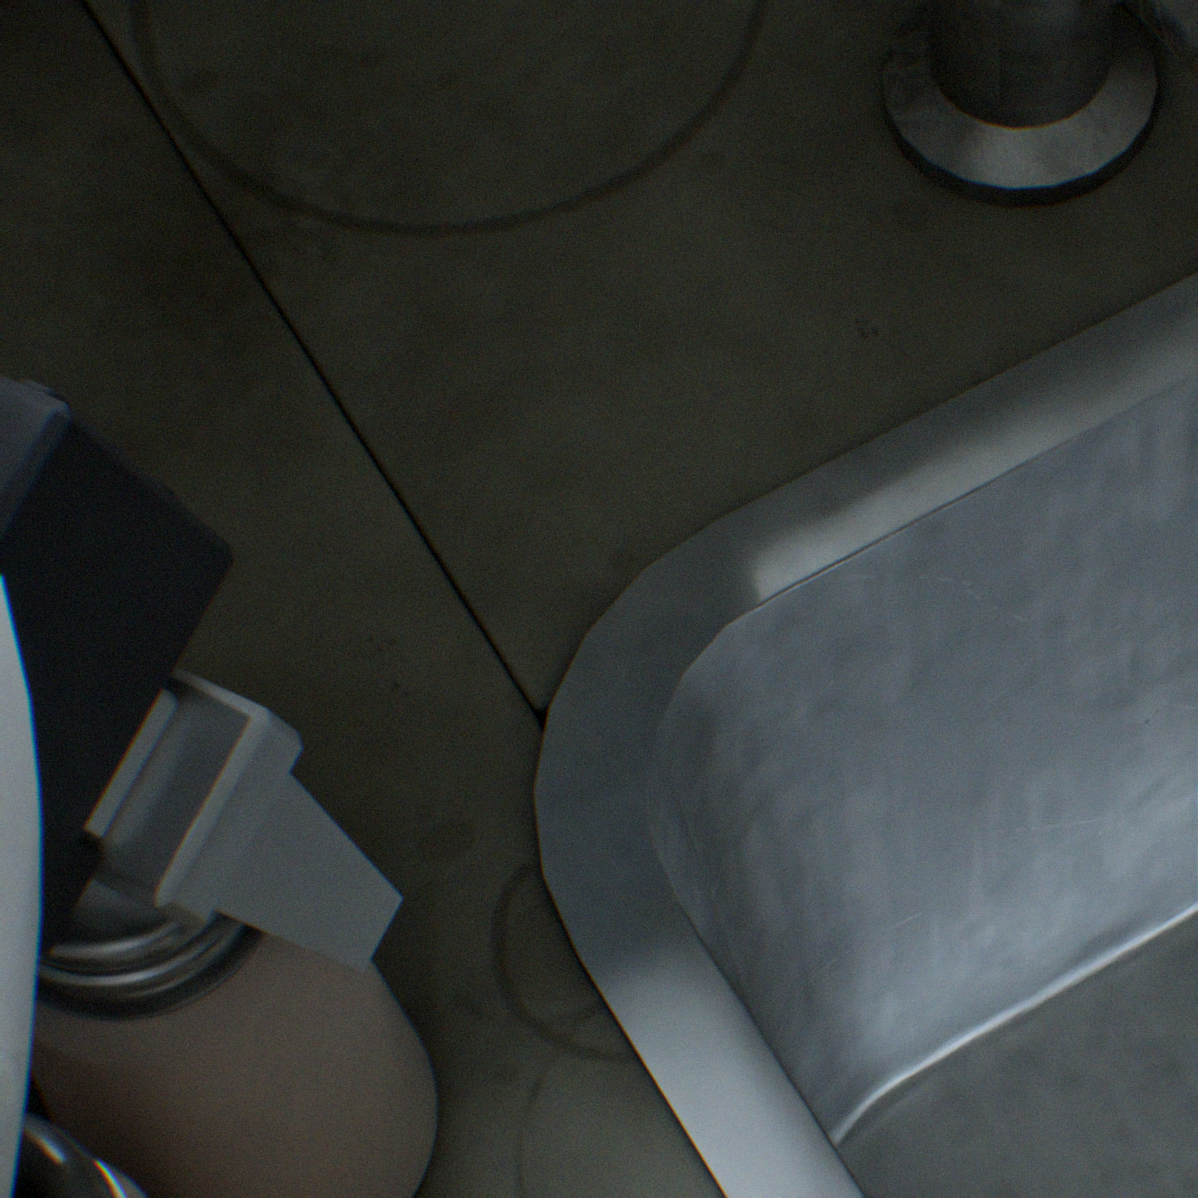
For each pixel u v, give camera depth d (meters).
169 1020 0.456
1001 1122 0.762
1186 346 0.610
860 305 0.616
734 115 0.635
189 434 0.601
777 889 0.660
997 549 0.614
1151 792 0.727
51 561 0.362
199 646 0.581
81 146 0.630
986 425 0.601
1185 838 0.755
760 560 0.588
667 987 0.550
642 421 0.604
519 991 0.553
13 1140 0.224
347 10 0.645
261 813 0.401
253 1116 0.477
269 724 0.395
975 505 0.598
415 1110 0.522
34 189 0.625
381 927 0.461
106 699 0.381
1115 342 0.610
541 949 0.556
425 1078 0.530
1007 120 0.618
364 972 0.496
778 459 0.600
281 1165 0.491
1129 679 0.682
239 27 0.643
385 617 0.584
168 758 0.395
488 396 0.606
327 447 0.600
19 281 0.616
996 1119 0.762
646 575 0.586
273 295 0.616
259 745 0.395
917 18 0.636
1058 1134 0.760
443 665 0.580
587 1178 0.538
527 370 0.608
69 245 0.619
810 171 0.629
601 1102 0.544
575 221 0.623
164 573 0.382
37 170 0.627
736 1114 0.541
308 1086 0.482
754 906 0.654
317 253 0.619
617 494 0.596
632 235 0.622
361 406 0.604
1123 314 0.613
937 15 0.605
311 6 0.646
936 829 0.685
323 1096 0.487
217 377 0.607
